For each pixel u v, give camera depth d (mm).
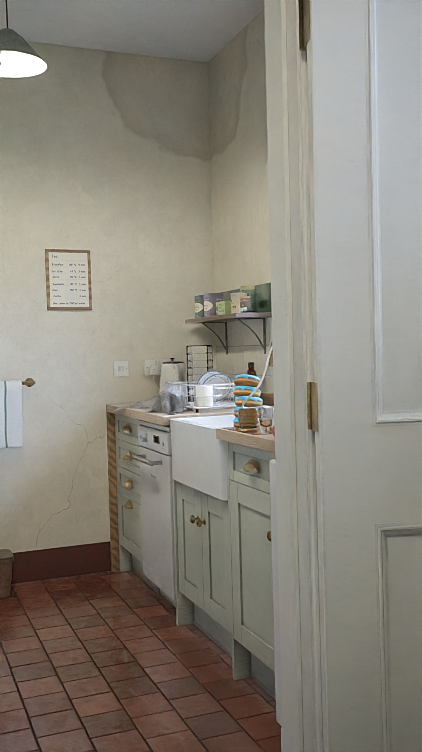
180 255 4500
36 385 4225
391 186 1627
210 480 3001
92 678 2955
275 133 1786
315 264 1606
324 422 1615
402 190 1630
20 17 3878
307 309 1694
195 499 3240
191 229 4520
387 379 1639
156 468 3642
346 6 1593
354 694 1640
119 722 2602
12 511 4195
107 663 3092
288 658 1828
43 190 4216
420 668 1666
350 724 1641
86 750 2428
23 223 4182
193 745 2438
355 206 1608
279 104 1735
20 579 4218
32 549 4237
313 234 1615
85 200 4298
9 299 4165
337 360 1614
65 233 4263
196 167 4523
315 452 1703
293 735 1791
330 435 1617
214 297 4229
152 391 4458
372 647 1641
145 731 2536
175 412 3538
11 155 4153
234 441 2713
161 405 3676
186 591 3388
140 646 3258
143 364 4431
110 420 4345
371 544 1634
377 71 1614
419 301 1641
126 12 3848
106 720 2619
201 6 3803
